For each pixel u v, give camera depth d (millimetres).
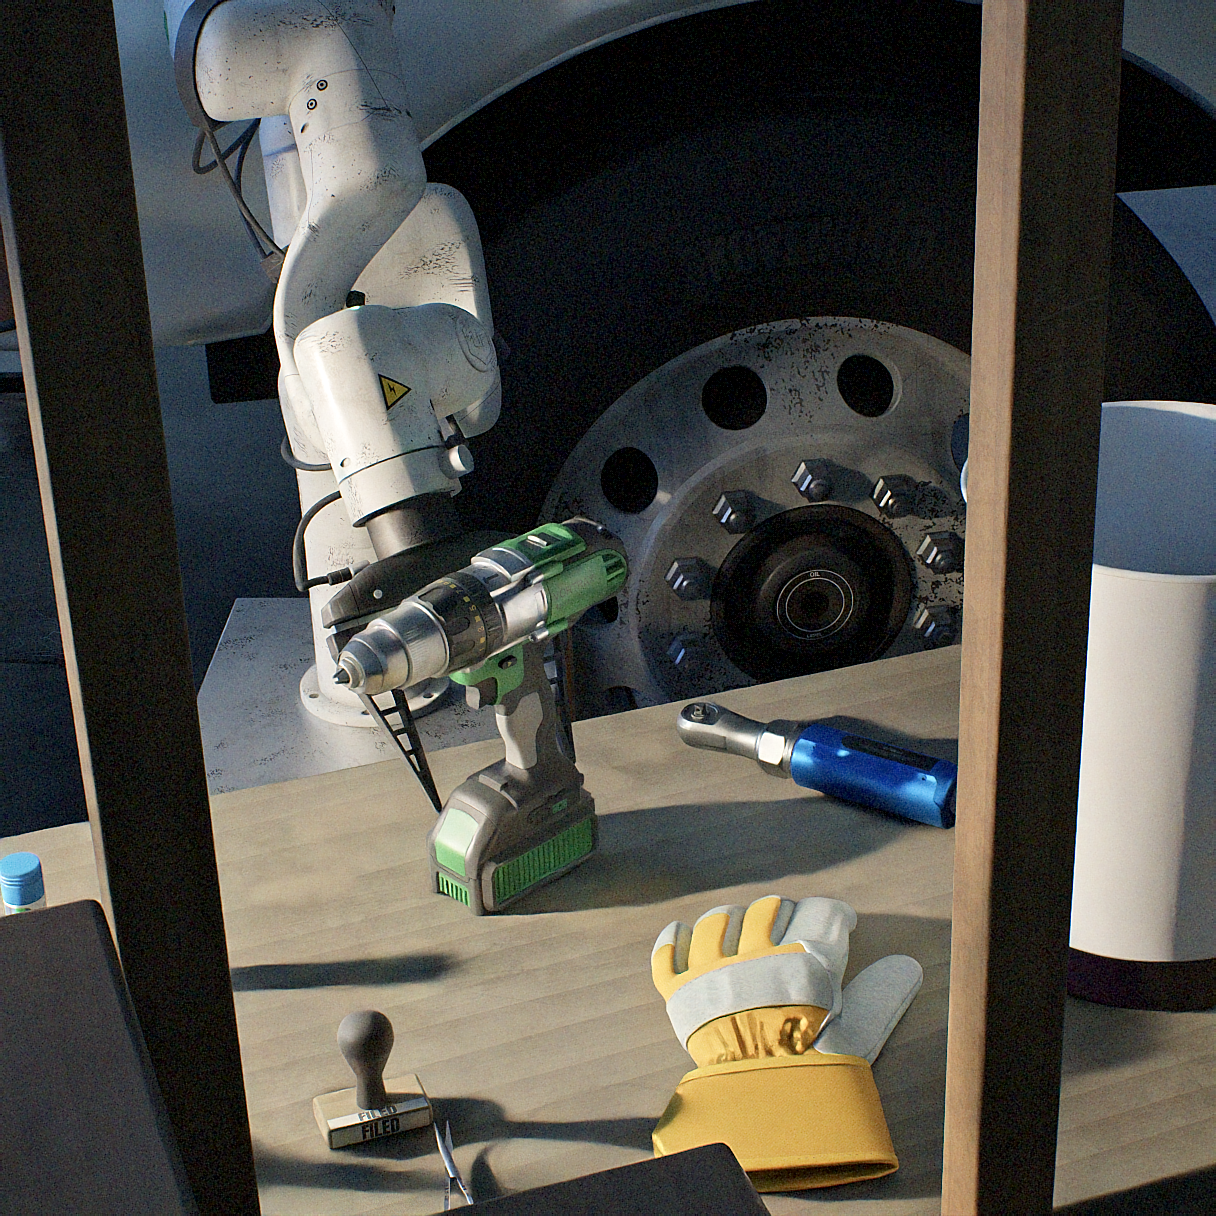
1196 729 1421
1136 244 2672
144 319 937
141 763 1015
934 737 1816
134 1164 879
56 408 940
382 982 1578
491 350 1744
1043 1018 1237
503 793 1632
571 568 1593
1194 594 1376
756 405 2708
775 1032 1456
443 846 1637
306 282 1784
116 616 984
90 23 884
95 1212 858
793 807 1740
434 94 2433
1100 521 1606
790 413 2672
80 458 952
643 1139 1437
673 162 2550
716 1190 1163
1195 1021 1515
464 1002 1557
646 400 2694
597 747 1819
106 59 892
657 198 2553
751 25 3176
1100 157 1041
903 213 2593
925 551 2729
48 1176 875
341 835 1728
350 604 1637
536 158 2647
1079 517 1115
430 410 1671
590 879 1671
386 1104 1445
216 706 2139
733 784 1769
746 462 2664
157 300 2483
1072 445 1098
